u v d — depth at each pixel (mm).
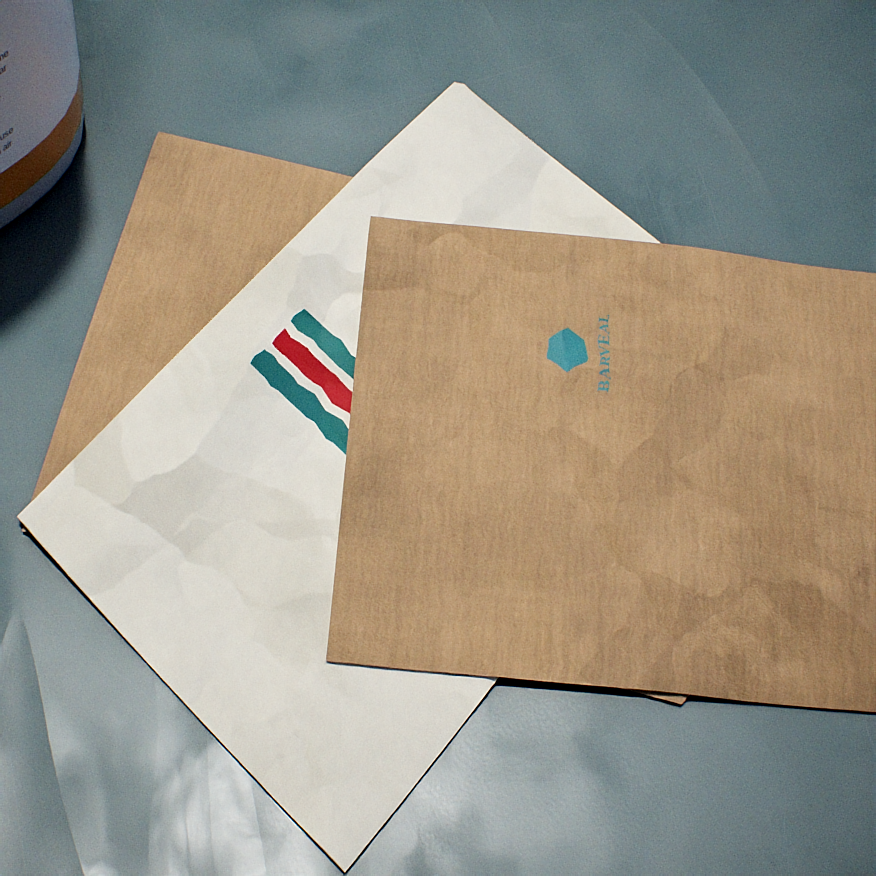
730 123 709
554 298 658
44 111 647
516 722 579
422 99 709
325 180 684
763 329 657
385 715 577
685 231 681
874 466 631
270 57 717
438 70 717
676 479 622
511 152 694
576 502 616
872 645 595
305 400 634
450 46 724
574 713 581
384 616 592
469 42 725
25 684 578
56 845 551
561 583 600
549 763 572
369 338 647
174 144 690
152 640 586
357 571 600
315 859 554
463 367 642
